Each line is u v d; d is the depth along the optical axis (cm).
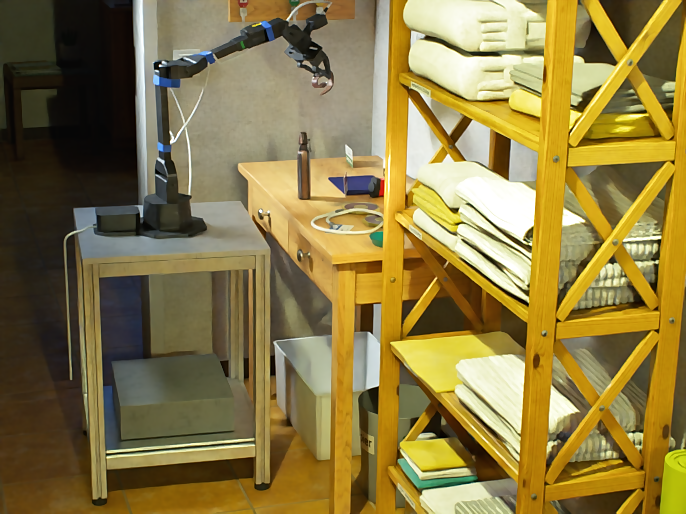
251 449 366.4
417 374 299.3
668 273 244.2
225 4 407.7
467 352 311.8
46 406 421.7
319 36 419.6
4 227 607.5
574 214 251.0
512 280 248.4
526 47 268.7
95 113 735.3
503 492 306.9
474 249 268.4
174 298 430.2
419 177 295.0
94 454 355.9
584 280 239.4
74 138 782.2
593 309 247.3
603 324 243.4
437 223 287.0
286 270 439.2
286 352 422.7
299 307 444.5
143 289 437.2
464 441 333.6
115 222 359.2
